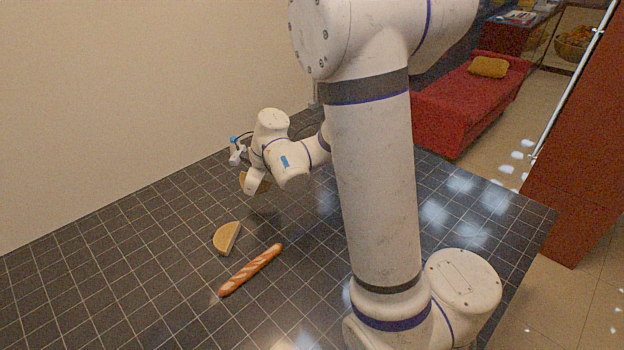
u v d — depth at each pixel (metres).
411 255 0.529
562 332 1.701
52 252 1.092
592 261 2.038
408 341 0.571
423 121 2.584
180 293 0.965
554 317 1.764
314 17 0.384
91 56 1.014
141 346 0.848
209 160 1.485
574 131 1.625
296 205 1.246
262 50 1.464
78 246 1.110
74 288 0.984
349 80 0.414
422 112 2.550
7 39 0.864
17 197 1.042
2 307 0.941
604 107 1.496
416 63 0.522
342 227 1.154
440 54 0.515
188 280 0.998
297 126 1.707
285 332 0.869
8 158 0.980
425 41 0.443
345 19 0.364
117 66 1.078
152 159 1.319
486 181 1.334
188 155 1.433
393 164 0.458
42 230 1.141
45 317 0.914
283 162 0.906
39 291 0.979
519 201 1.239
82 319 0.908
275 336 0.861
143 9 1.058
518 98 3.799
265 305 0.930
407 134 0.461
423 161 1.448
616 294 1.862
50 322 0.903
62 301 0.952
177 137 1.355
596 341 1.663
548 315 1.774
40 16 0.890
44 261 1.064
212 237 1.130
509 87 2.862
